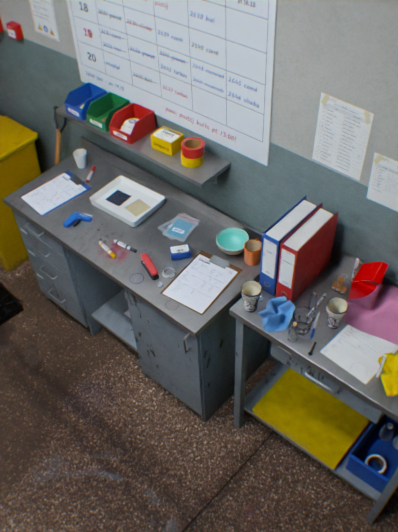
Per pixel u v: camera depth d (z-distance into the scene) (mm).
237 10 2007
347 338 2190
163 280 2629
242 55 2123
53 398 3246
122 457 2990
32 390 3286
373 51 1752
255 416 2930
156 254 2743
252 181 2538
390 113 1849
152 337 2838
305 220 2191
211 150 2602
